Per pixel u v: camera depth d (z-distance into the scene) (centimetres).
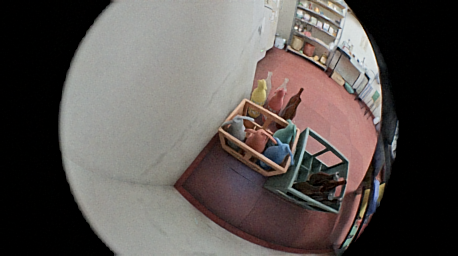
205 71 26.3
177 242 11.7
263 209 44.5
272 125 72.4
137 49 9.0
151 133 20.9
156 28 9.1
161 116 21.6
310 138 65.5
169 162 32.7
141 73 12.3
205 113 38.3
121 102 11.2
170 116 24.2
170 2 6.6
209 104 37.4
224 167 58.5
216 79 32.7
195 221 26.6
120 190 12.1
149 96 16.3
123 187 14.0
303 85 100.7
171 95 21.3
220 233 26.8
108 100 8.5
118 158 13.5
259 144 38.7
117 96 10.0
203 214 36.2
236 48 30.9
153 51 11.8
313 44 129.9
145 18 6.0
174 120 26.2
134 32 6.4
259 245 25.9
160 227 13.1
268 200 47.1
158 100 18.8
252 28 29.7
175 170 38.8
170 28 11.1
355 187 32.5
